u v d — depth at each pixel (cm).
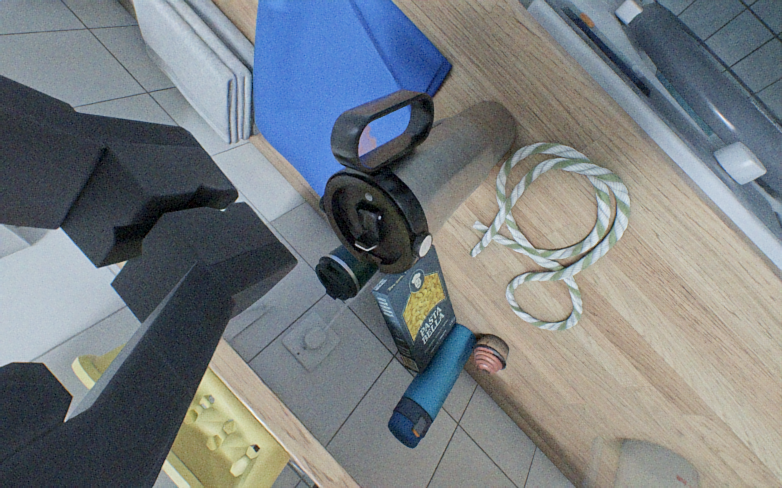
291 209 68.1
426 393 49.5
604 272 36.2
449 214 22.9
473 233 45.2
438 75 34.6
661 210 29.3
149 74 67.2
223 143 67.8
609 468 57.0
